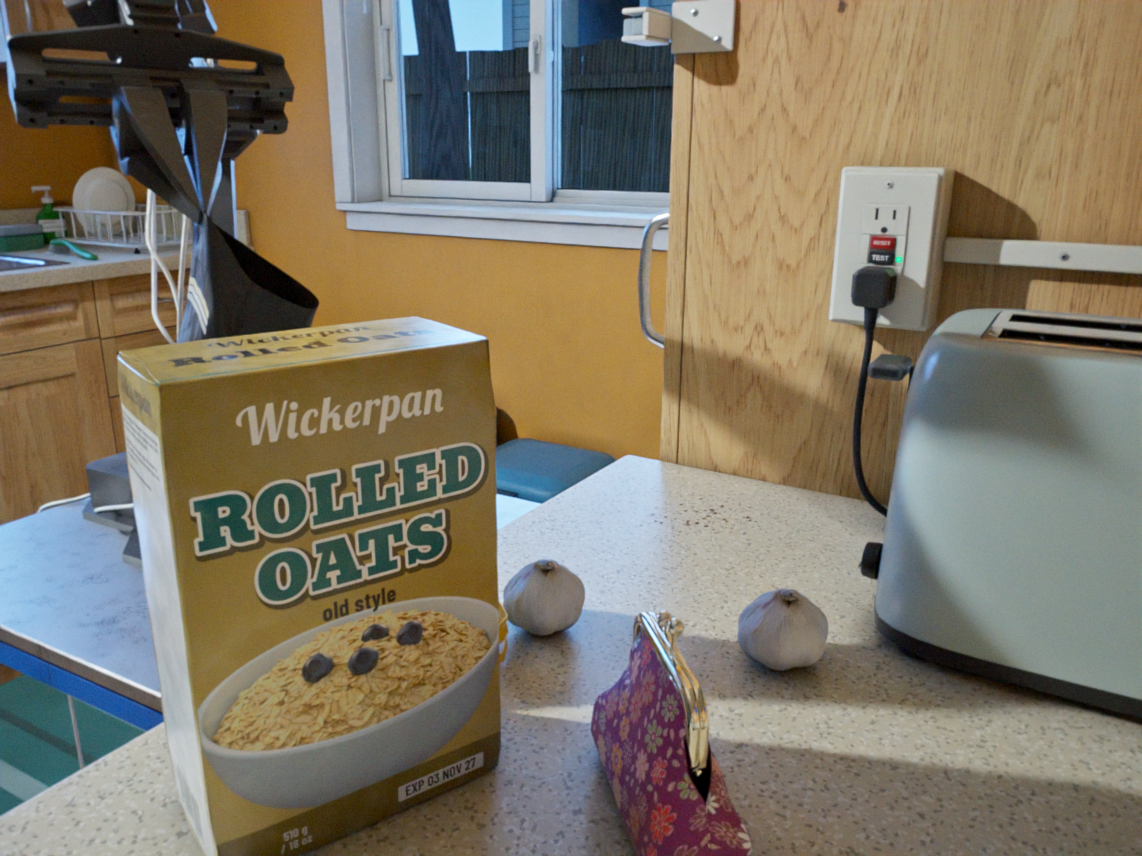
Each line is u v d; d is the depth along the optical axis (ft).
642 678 1.356
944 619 1.747
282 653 1.226
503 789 1.463
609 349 7.096
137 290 8.084
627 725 1.376
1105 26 2.085
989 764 1.522
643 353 6.948
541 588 1.859
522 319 7.455
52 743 6.406
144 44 1.740
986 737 1.591
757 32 2.491
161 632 1.269
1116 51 2.085
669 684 1.271
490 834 1.368
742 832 1.204
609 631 1.933
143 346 8.210
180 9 2.152
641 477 2.814
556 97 7.383
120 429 8.148
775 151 2.543
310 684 1.263
